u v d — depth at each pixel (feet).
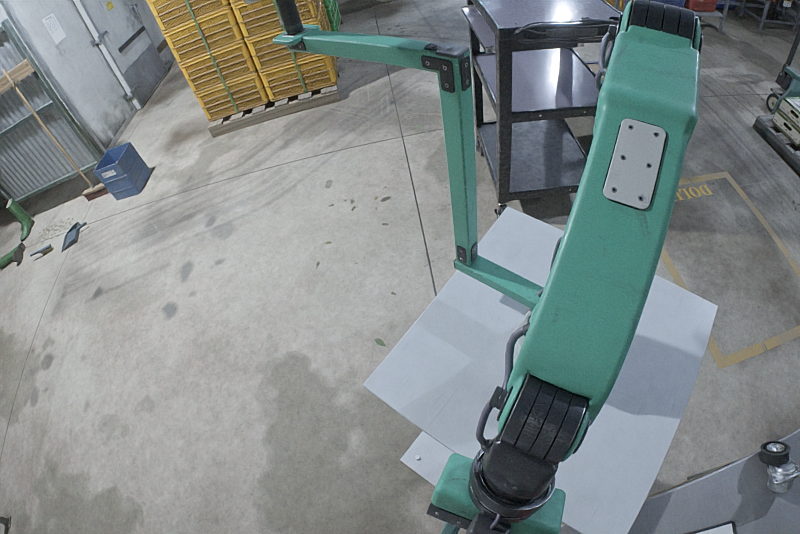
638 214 0.759
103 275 7.875
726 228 5.961
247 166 9.232
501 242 2.874
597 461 1.875
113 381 6.098
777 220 5.827
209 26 8.201
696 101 0.748
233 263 7.332
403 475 4.652
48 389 6.169
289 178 8.610
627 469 1.809
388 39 1.559
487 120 8.763
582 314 0.770
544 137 7.139
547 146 6.969
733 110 7.961
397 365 2.434
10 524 4.398
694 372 2.033
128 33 12.462
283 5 1.675
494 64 6.105
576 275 0.789
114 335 6.745
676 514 1.668
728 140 7.316
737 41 10.376
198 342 6.353
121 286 7.536
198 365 6.074
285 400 5.510
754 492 1.591
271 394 5.597
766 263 5.375
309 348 5.980
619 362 0.724
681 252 5.863
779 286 5.072
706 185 6.631
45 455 5.272
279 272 6.999
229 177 9.101
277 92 10.072
